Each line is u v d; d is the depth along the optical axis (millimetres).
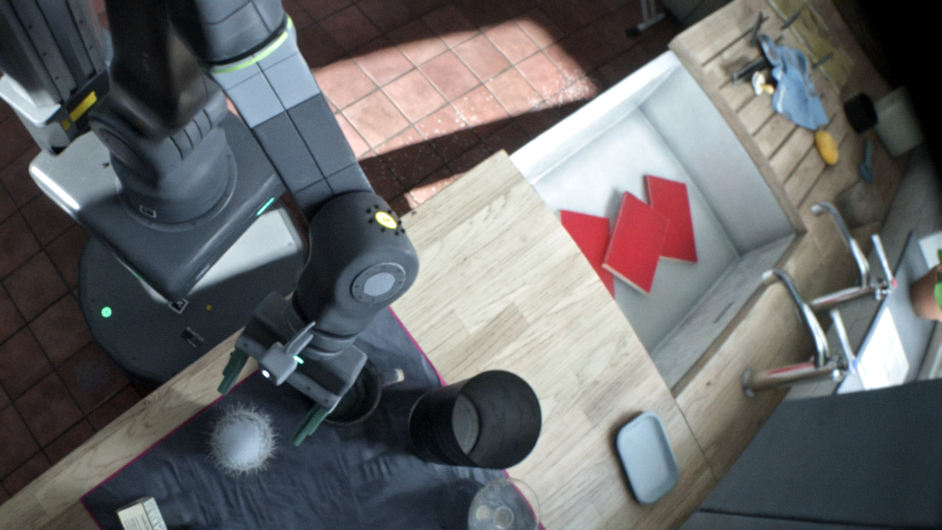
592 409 838
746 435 833
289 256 1533
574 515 823
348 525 820
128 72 512
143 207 820
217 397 839
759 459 270
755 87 885
